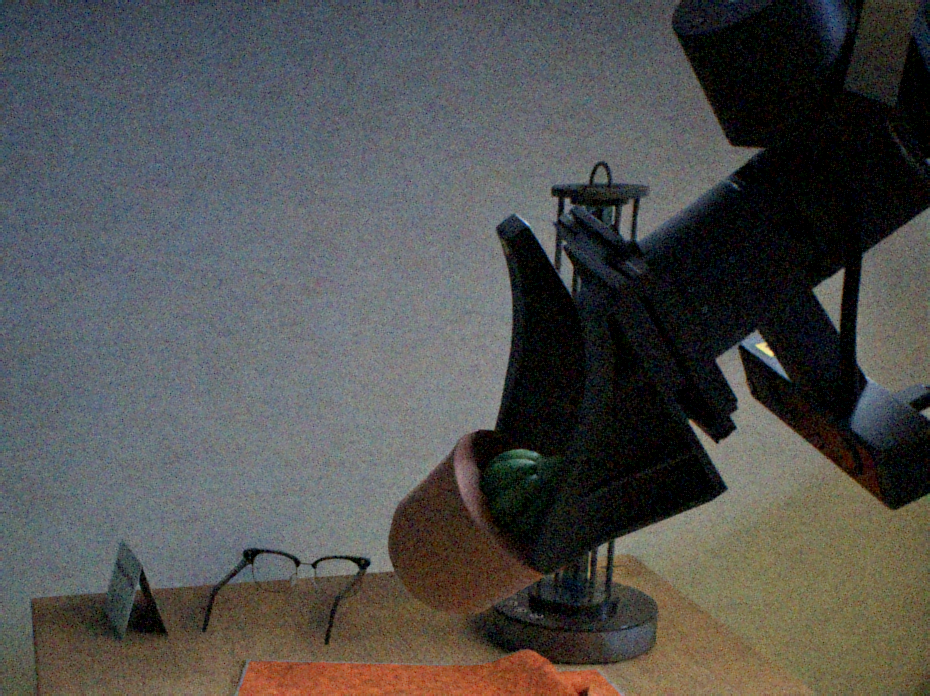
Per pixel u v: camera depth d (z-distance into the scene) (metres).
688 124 1.784
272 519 1.855
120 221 1.717
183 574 1.860
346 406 1.825
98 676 1.434
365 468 1.853
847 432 0.636
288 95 1.703
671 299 0.591
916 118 0.622
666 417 0.611
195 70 1.680
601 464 0.618
